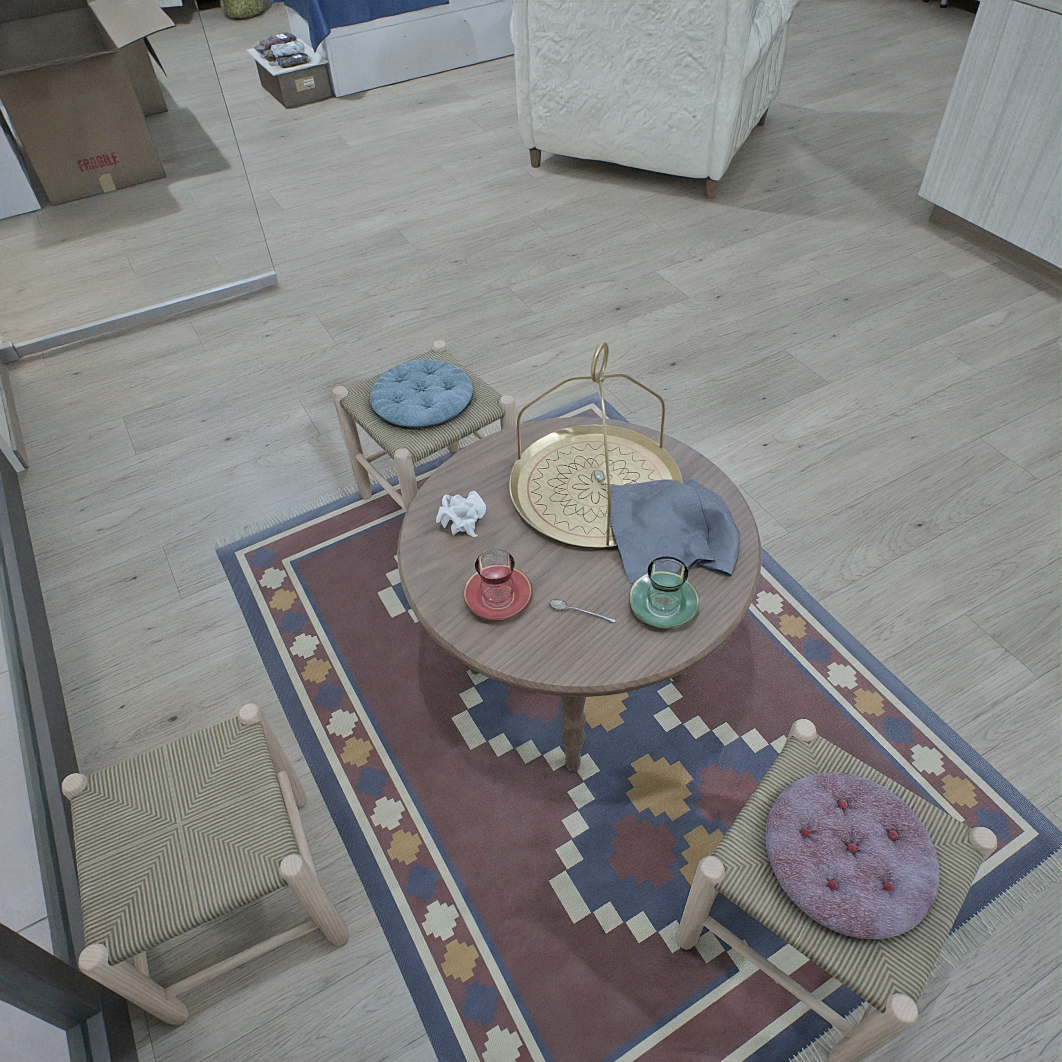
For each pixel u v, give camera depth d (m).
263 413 2.402
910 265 2.793
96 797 1.272
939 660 1.763
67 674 1.825
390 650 1.830
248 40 4.560
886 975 1.064
